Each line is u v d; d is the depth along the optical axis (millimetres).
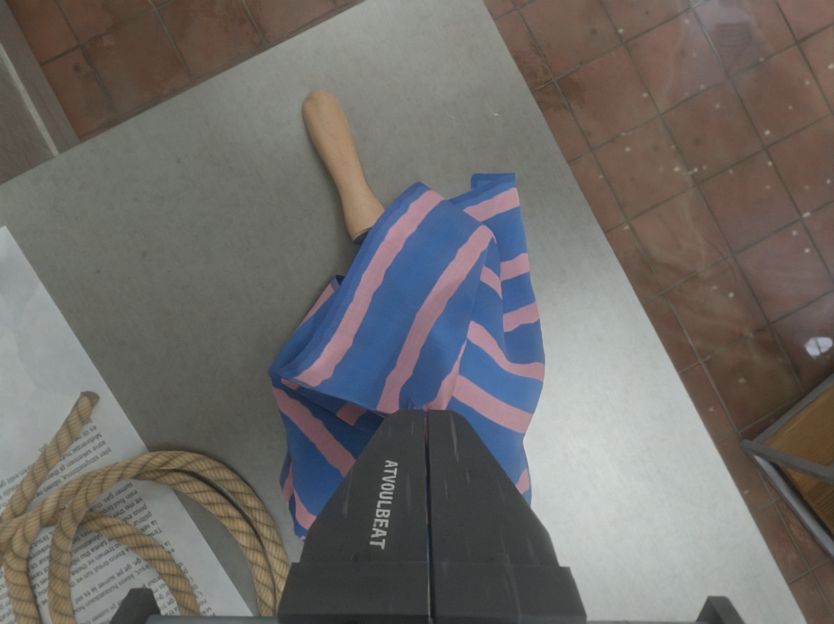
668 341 1075
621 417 260
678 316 1077
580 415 259
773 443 1013
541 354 232
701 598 260
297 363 206
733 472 1076
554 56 1071
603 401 259
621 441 259
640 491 260
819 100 1088
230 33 1049
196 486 244
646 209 1075
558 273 259
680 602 260
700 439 261
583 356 259
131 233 252
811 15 1089
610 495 259
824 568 1082
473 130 258
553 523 258
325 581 102
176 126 253
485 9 259
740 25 1082
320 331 221
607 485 259
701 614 108
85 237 252
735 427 1080
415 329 206
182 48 1046
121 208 252
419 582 102
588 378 259
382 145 257
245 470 253
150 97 1043
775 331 1081
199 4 1047
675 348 1075
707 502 261
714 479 261
